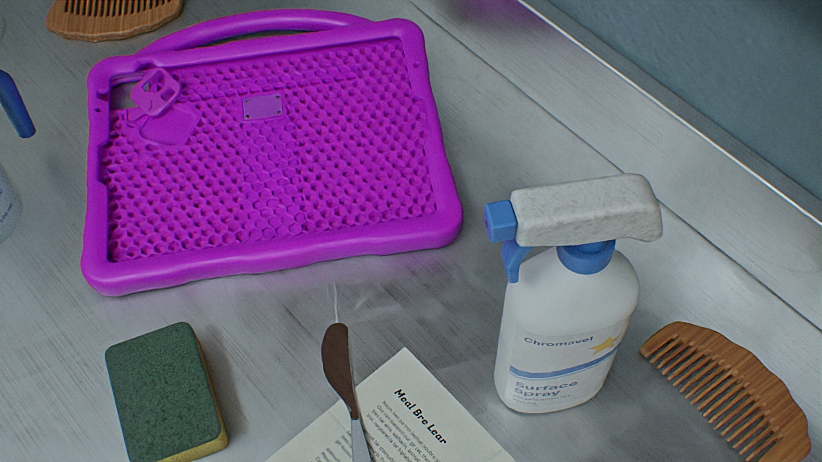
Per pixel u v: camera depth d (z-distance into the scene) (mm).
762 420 632
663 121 670
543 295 513
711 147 646
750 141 640
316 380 666
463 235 727
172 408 624
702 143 651
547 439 638
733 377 648
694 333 667
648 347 663
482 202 742
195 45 827
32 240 736
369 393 659
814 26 538
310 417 652
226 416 654
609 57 687
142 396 630
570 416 647
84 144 785
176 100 793
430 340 680
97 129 762
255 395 662
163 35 848
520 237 451
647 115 681
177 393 630
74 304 704
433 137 747
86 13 853
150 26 845
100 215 718
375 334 684
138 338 653
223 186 744
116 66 798
